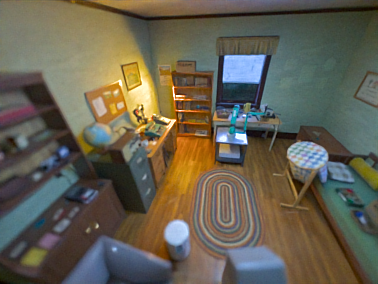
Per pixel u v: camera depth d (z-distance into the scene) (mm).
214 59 3296
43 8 1393
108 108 2277
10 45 1203
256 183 2786
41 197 1512
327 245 1933
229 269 1254
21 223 1372
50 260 1234
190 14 2936
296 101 3477
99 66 2063
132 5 2123
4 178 1214
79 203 1581
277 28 2835
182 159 3387
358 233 1609
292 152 2301
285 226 2138
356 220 1665
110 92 2289
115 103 2415
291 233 2059
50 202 1599
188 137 4156
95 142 1757
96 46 1988
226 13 2843
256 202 2455
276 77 3280
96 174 1985
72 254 1428
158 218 2266
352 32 2690
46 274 1213
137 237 2050
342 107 3005
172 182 2840
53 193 1621
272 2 2115
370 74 2476
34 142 1266
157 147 2465
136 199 2151
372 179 2063
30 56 1331
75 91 1761
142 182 2097
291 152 2309
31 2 1306
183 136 4204
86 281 1160
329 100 3348
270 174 2966
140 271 1209
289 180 2606
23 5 1258
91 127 1738
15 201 1122
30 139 1307
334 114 3203
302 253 1865
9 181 1145
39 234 1331
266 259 1134
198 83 3604
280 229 2105
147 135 2740
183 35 3152
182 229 1702
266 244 1954
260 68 3251
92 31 1911
